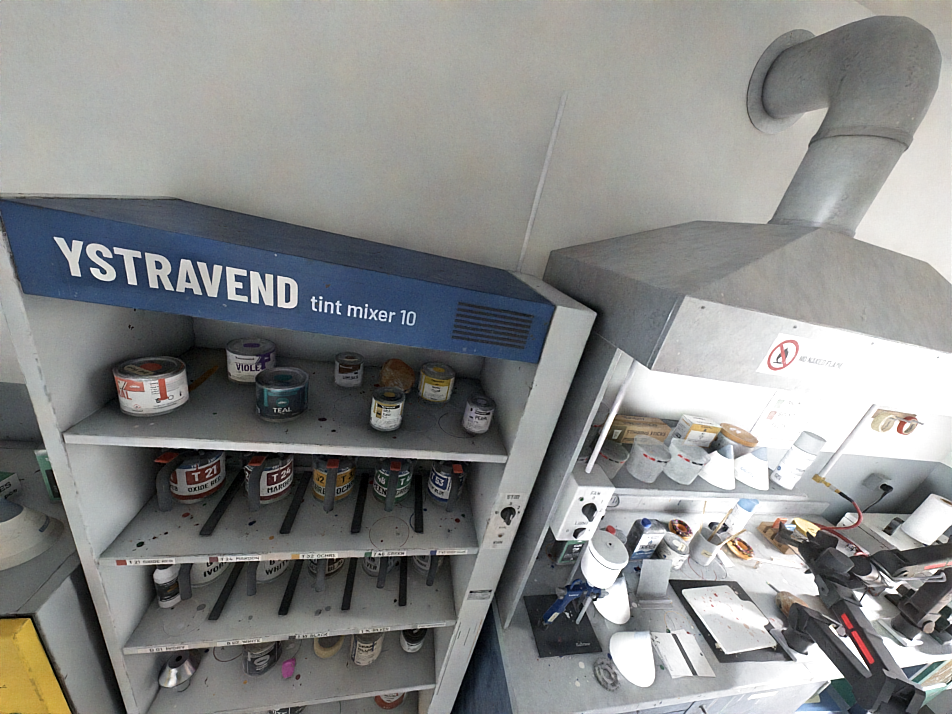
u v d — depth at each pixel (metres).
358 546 0.826
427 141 0.837
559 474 0.789
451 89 0.803
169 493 0.752
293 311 0.560
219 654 1.087
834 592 1.023
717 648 1.071
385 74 0.770
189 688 1.006
